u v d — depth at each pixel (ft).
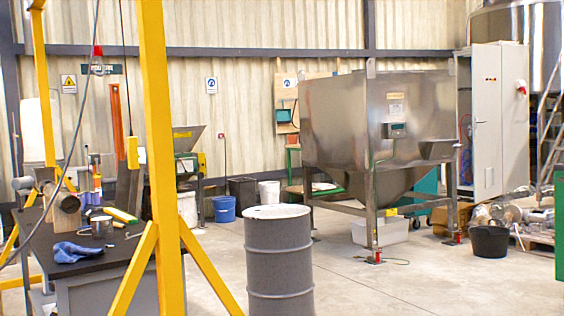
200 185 21.586
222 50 24.012
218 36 24.390
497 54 23.038
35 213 11.989
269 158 25.995
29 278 12.907
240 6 24.747
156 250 6.103
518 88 23.951
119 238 9.033
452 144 16.601
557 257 11.957
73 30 21.164
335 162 16.761
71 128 21.326
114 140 21.479
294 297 11.355
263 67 25.554
